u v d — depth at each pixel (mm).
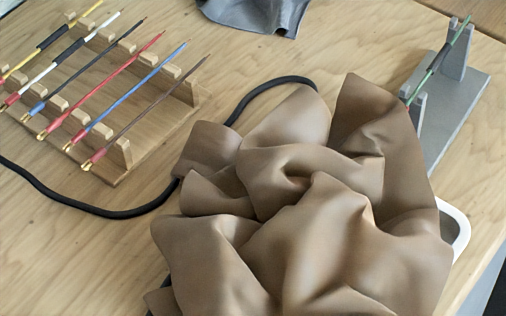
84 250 601
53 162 654
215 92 697
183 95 674
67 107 650
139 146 654
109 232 611
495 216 610
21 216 622
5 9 776
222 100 691
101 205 626
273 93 695
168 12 764
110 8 770
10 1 776
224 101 690
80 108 682
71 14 713
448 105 671
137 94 690
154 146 655
